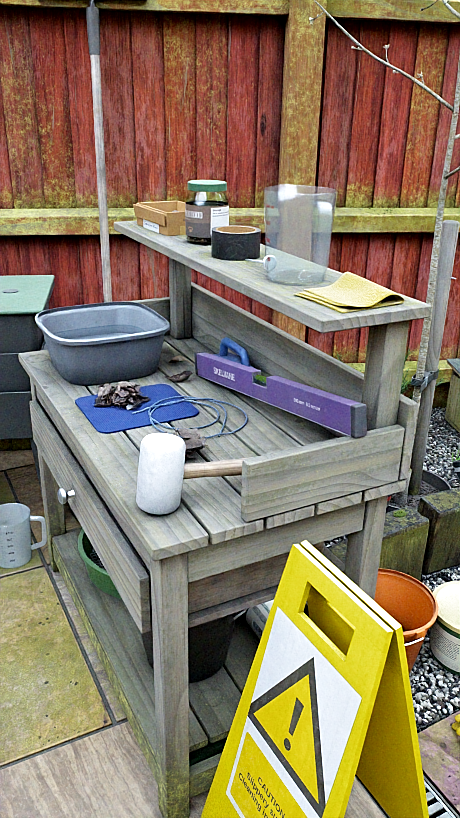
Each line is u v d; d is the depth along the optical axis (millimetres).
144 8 1999
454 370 2469
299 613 1006
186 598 1053
